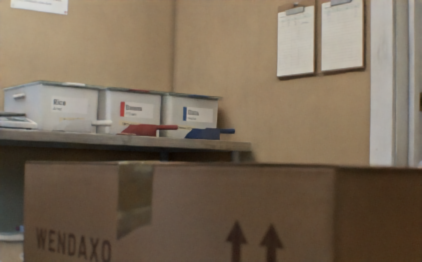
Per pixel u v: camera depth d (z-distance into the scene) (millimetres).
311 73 3141
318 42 3138
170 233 536
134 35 3842
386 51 2820
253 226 469
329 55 3061
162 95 3437
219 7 3686
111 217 601
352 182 427
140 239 566
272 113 3344
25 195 730
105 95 3229
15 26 3472
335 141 3036
